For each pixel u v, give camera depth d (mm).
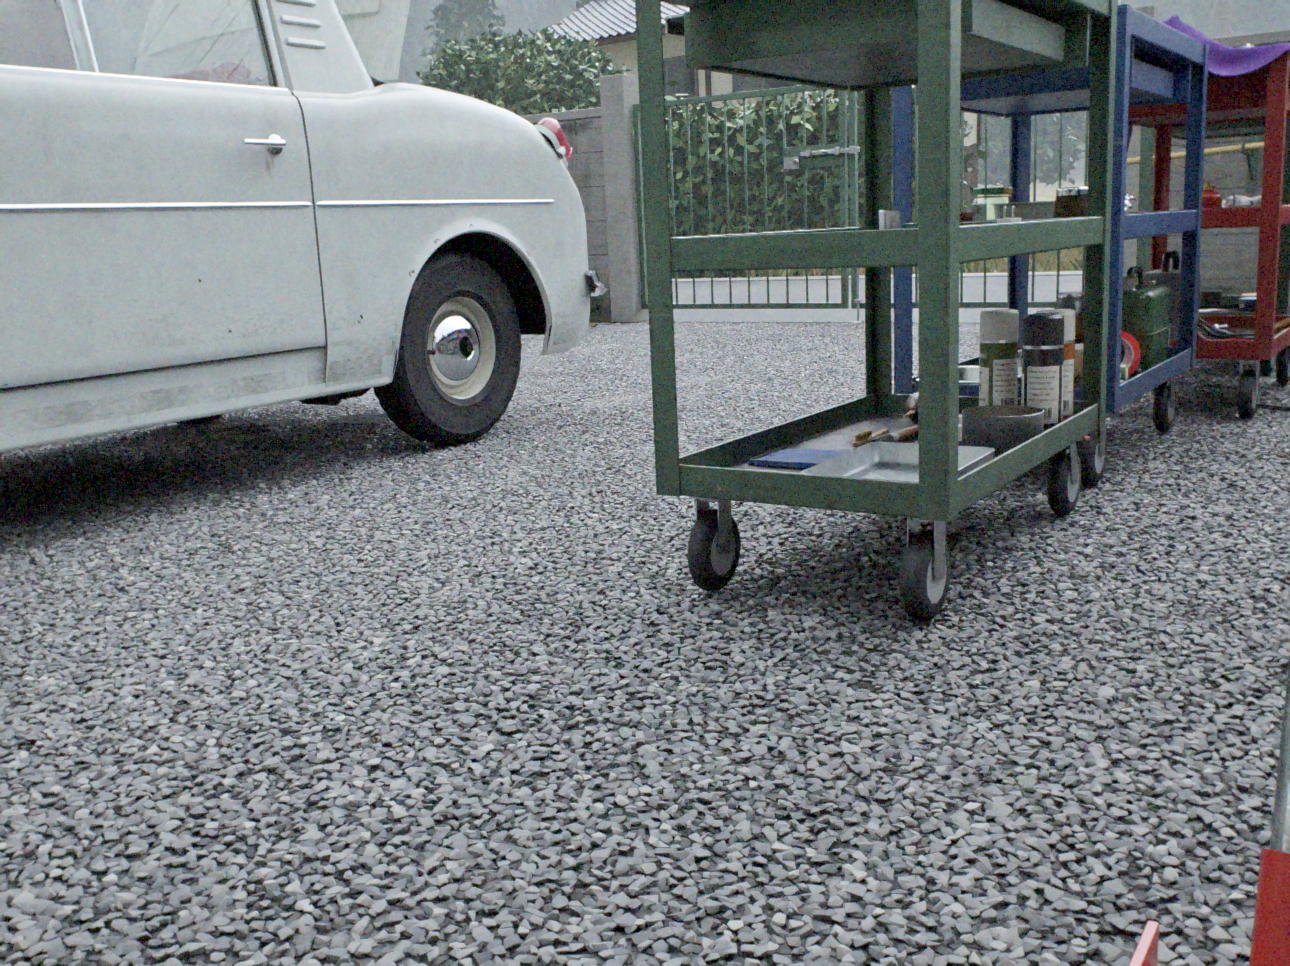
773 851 1057
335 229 2686
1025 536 2038
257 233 2515
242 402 2544
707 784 1183
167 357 2365
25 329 2129
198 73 2672
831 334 5823
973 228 1531
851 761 1226
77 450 3378
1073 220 1896
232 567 2068
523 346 5979
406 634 1692
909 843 1056
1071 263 10916
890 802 1142
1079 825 1080
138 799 1218
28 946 963
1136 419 3114
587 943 929
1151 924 646
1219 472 2462
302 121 2595
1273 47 2795
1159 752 1215
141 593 1942
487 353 3259
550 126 3282
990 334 2115
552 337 3366
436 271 3034
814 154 6331
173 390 2407
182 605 1879
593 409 3710
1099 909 942
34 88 2122
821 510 2283
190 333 2401
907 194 2407
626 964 908
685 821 1117
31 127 2114
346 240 2714
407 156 2849
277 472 2917
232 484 2787
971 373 2694
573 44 21595
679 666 1513
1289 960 584
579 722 1352
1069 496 2127
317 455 3137
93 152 2209
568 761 1250
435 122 2927
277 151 2535
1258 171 5234
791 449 2015
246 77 2622
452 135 2972
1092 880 983
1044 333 1983
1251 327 3615
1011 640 1542
